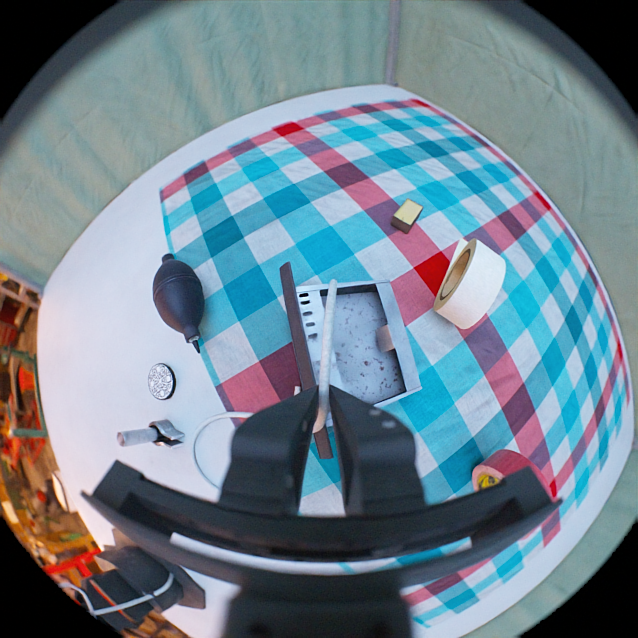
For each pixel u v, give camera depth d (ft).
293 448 0.226
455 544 0.481
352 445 0.228
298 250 0.858
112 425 0.703
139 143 0.968
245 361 0.754
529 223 0.852
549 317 0.707
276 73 1.050
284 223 0.900
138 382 0.757
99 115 0.523
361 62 1.134
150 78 0.565
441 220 0.865
